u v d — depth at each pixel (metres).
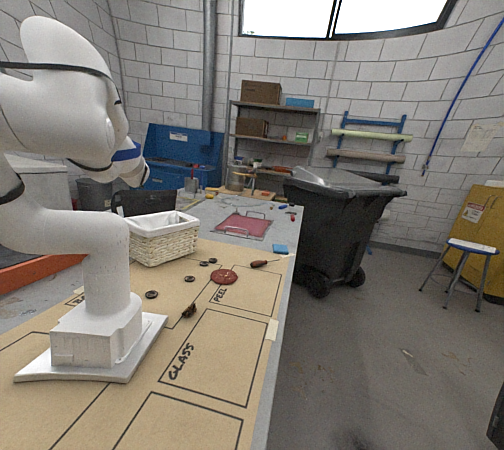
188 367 0.550
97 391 0.492
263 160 4.049
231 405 0.486
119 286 0.524
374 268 3.335
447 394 1.732
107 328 0.507
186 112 4.091
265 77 3.705
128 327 0.532
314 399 1.526
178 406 0.475
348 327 2.165
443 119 3.429
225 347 0.611
